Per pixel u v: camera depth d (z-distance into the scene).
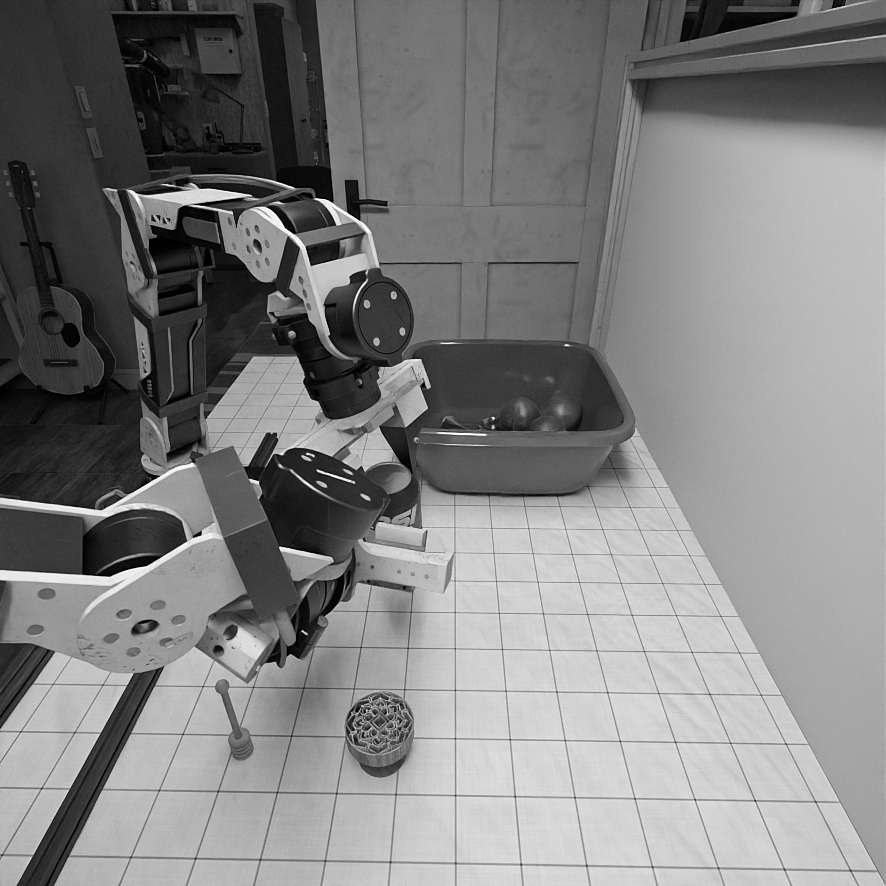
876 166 0.501
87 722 0.604
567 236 1.948
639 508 0.919
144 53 3.840
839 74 0.550
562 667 0.664
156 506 0.309
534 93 1.740
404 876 0.486
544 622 0.720
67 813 0.512
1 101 2.334
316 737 0.591
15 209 2.550
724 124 0.782
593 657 0.676
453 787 0.549
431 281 2.030
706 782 0.553
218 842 0.508
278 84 5.917
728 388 0.763
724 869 0.491
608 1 1.628
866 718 0.506
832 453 0.554
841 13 0.488
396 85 1.720
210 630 0.306
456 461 0.869
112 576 0.259
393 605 0.743
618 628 0.712
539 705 0.622
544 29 1.658
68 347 2.611
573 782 0.553
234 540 0.265
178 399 0.751
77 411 2.788
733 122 0.757
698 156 0.864
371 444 1.083
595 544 0.845
